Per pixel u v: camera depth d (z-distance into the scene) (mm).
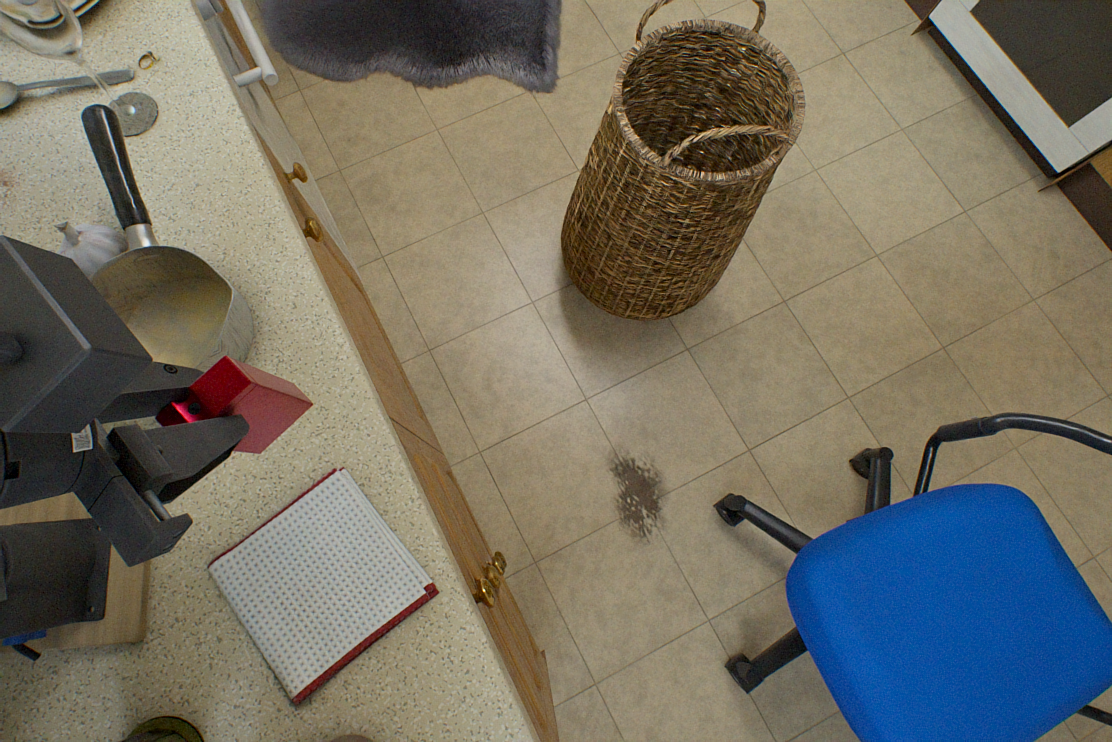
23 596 446
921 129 1711
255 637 508
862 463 1407
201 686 506
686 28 996
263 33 1768
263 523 537
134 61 664
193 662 511
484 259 1593
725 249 1177
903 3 1824
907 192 1659
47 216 615
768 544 1415
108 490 274
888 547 940
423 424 1167
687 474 1455
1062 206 1653
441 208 1630
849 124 1713
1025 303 1579
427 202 1634
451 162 1666
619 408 1495
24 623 445
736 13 1807
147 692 504
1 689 503
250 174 630
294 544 531
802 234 1623
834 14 1810
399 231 1611
